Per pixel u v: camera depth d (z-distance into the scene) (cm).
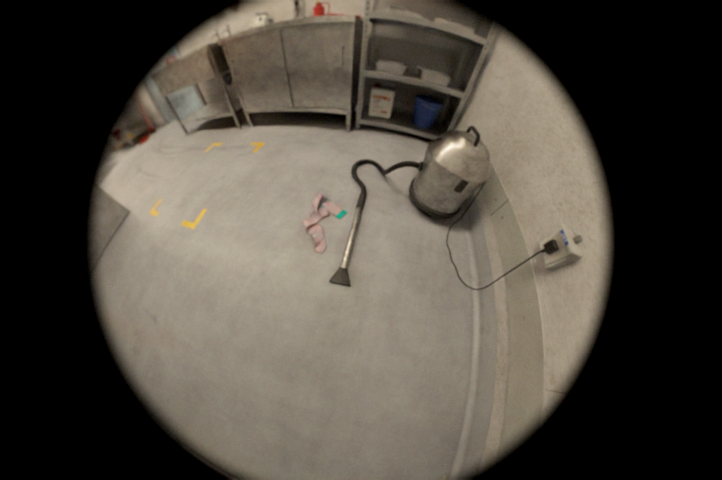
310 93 109.1
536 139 39.9
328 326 61.0
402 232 83.8
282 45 74.4
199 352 50.1
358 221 82.3
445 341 58.5
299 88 105.9
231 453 31.3
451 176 60.8
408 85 125.9
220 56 80.4
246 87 103.9
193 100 276.3
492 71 59.9
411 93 131.8
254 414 41.7
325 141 124.9
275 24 58.6
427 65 103.8
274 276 69.7
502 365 40.3
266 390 47.2
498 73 55.1
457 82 107.7
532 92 36.5
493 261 62.1
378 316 63.6
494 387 38.9
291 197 92.6
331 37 69.6
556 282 30.5
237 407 42.0
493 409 34.3
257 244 76.9
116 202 70.6
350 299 66.6
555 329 26.6
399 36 87.6
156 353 45.1
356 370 53.4
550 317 29.5
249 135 133.2
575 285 24.1
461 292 69.0
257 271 70.2
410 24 71.2
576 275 24.4
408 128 126.8
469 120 93.7
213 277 67.0
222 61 85.2
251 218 84.4
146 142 163.4
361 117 132.5
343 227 83.7
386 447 38.2
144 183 103.9
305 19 56.7
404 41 90.5
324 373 52.3
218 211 86.4
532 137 41.8
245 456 31.8
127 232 75.5
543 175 38.4
